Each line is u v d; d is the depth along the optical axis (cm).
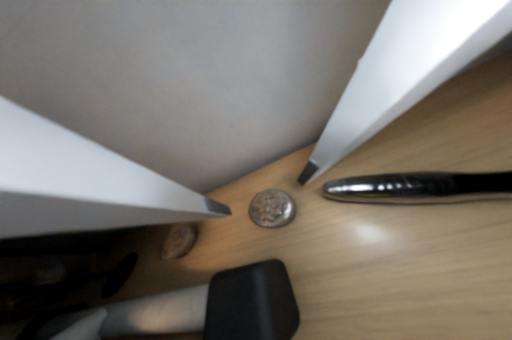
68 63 9.1
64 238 31.6
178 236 17.0
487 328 5.2
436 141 10.6
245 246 13.0
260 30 9.5
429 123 11.9
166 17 8.3
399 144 12.0
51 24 7.8
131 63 9.7
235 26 9.1
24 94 10.0
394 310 6.5
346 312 7.2
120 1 7.6
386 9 9.8
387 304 6.7
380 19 10.2
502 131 9.0
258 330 5.8
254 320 6.1
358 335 6.6
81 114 11.7
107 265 25.2
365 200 8.8
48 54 8.6
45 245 32.9
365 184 8.6
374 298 7.1
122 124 13.0
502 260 6.0
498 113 9.8
